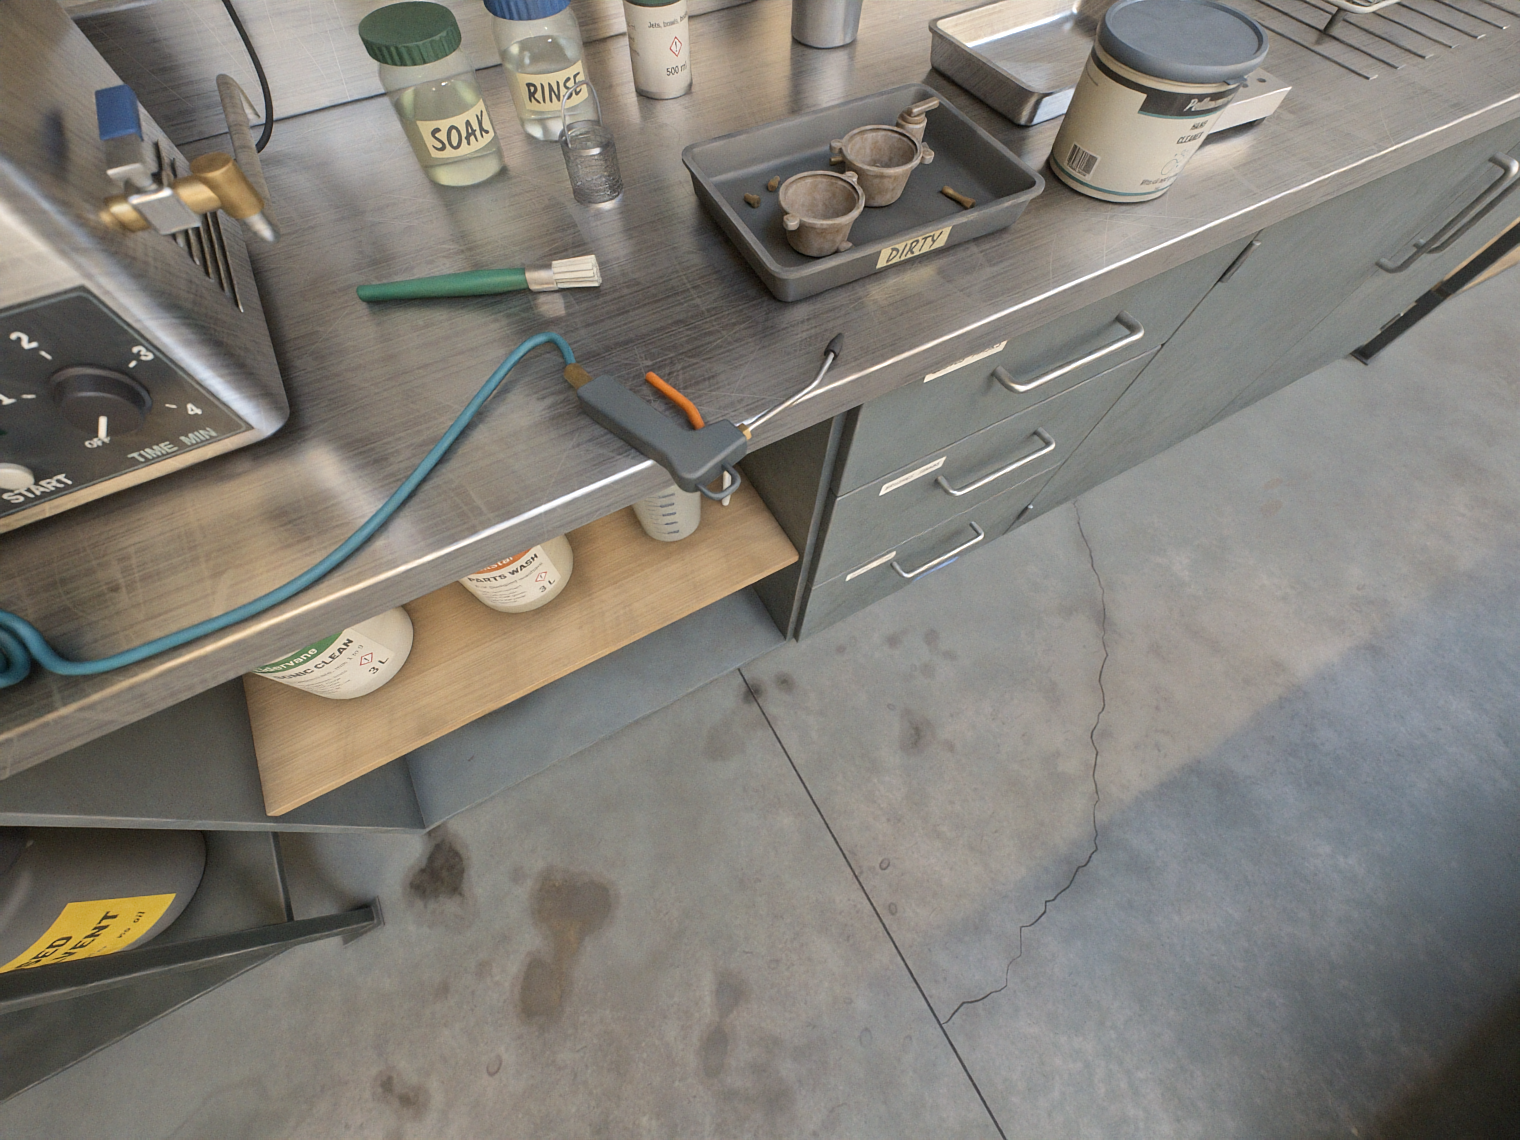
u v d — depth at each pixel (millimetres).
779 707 1225
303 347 447
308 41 552
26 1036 836
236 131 387
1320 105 601
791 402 407
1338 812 1135
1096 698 1234
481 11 593
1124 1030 983
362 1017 990
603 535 845
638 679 1131
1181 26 461
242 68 545
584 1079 954
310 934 892
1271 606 1328
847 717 1216
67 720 329
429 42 442
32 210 255
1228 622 1311
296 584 350
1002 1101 942
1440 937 1043
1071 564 1376
